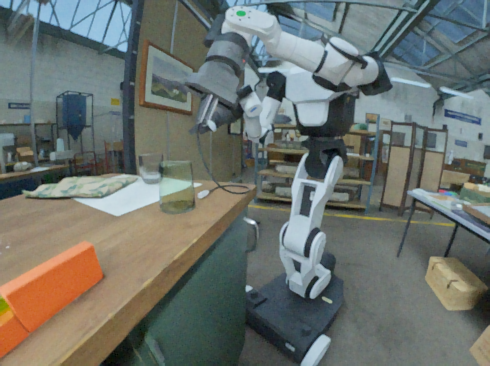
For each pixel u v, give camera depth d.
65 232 0.220
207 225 0.294
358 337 0.851
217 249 0.388
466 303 0.811
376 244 1.906
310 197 0.810
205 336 0.344
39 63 2.670
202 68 0.334
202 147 1.370
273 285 1.128
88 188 0.427
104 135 5.264
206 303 0.347
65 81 3.510
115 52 4.709
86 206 0.335
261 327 0.857
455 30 2.992
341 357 0.746
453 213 0.897
